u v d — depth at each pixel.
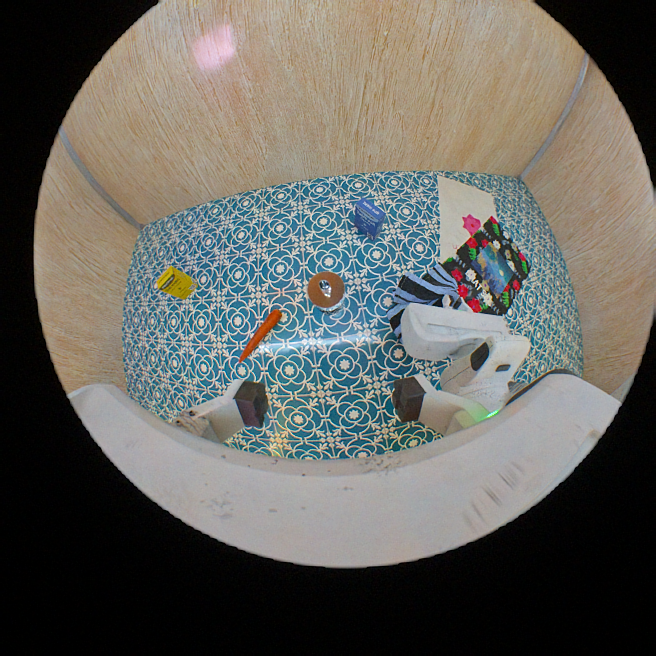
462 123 0.441
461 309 0.298
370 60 0.278
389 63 0.285
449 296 0.308
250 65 0.238
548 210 0.549
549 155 0.452
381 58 0.274
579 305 0.379
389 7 0.146
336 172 0.596
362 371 0.372
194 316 0.406
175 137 0.315
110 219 0.343
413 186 0.595
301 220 0.532
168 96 0.206
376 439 0.297
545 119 0.336
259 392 0.067
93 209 0.239
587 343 0.283
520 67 0.197
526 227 0.545
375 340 0.401
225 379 0.345
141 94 0.148
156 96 0.184
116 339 0.296
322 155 0.523
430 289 0.338
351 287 0.453
